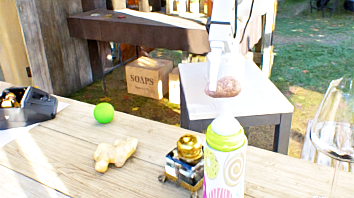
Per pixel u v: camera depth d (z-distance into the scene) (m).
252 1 0.899
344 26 5.095
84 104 0.996
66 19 2.845
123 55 3.801
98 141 0.797
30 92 0.927
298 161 0.693
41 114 0.886
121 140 0.732
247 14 0.936
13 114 0.851
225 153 0.475
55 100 0.953
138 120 0.889
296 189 0.613
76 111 0.954
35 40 2.582
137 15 2.759
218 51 0.622
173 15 2.693
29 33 2.522
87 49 3.144
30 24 2.518
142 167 0.696
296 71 3.369
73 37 2.956
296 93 2.867
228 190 0.501
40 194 0.629
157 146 0.767
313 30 4.953
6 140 0.817
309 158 1.222
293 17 5.902
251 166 0.683
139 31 2.463
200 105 0.901
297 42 4.382
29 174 0.688
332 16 5.781
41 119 0.892
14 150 0.776
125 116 0.913
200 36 2.218
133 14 2.810
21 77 2.722
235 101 0.916
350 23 5.277
